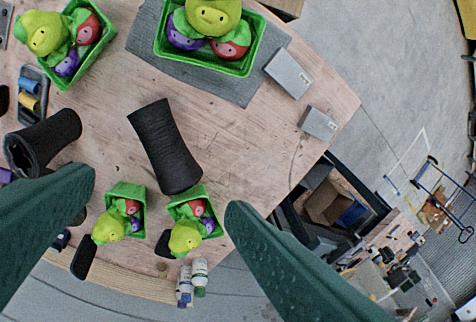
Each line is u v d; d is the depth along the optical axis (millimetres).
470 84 1219
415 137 1528
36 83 172
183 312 467
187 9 125
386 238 750
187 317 459
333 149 1440
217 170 318
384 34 957
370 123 1355
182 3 151
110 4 162
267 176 339
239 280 697
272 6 297
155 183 316
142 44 200
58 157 258
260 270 58
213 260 472
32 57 161
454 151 1876
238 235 78
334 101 278
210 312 513
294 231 1218
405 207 2300
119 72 214
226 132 284
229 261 759
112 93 226
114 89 224
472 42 894
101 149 267
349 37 976
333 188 1205
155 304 441
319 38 977
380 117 1336
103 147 266
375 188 1829
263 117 279
